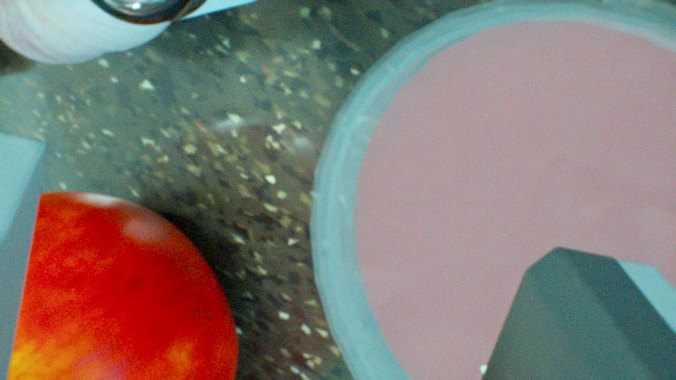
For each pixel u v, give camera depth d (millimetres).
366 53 198
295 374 230
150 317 199
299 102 209
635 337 63
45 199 212
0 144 66
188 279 211
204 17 215
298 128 211
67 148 247
